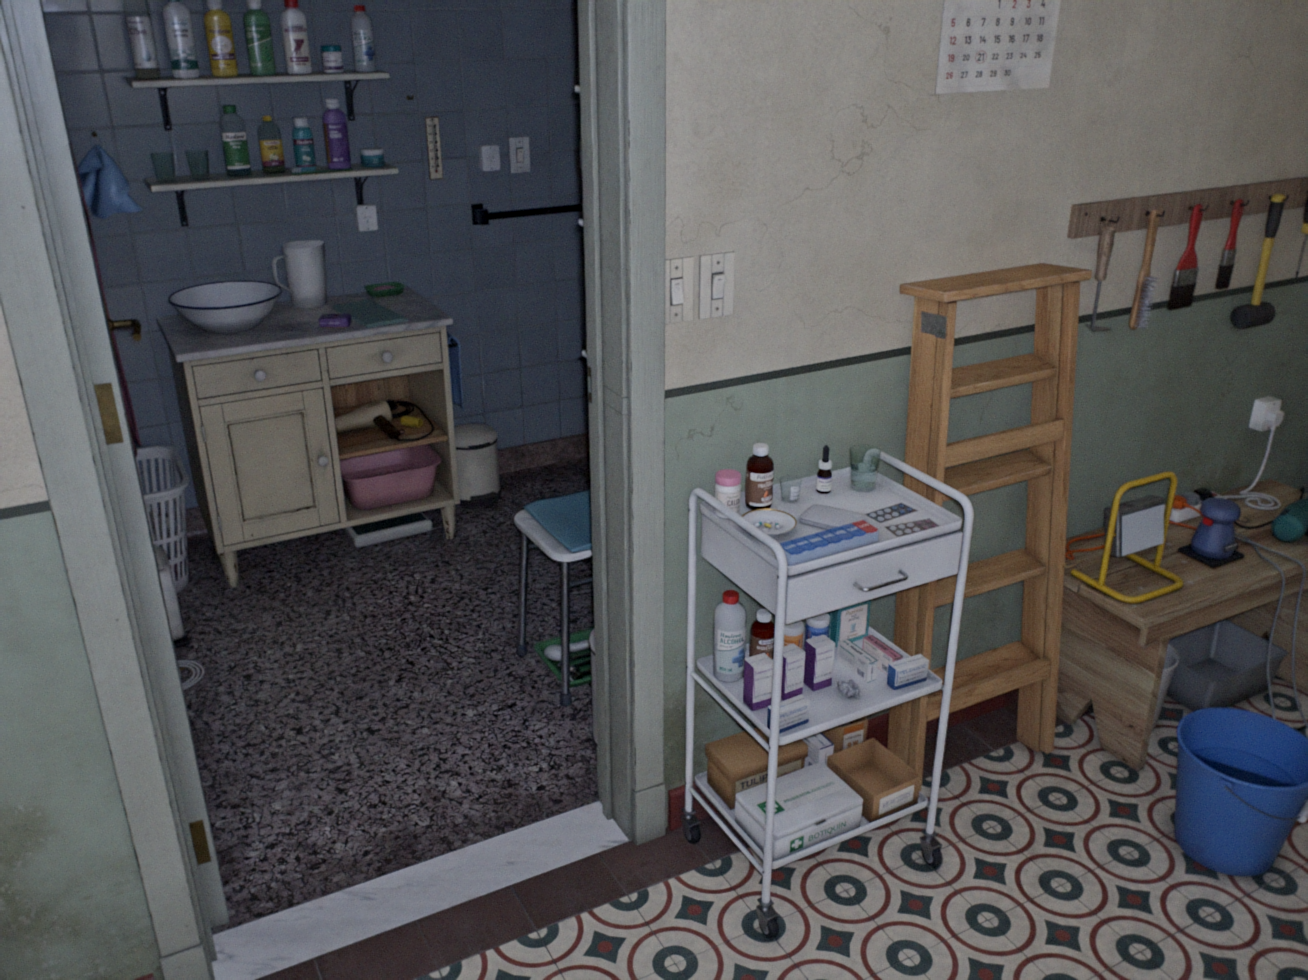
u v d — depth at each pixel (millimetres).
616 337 2008
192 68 3211
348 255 3714
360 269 3749
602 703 2396
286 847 2435
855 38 1993
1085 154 2358
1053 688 2638
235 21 3311
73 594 1680
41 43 1560
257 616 3322
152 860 1902
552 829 2487
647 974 2124
